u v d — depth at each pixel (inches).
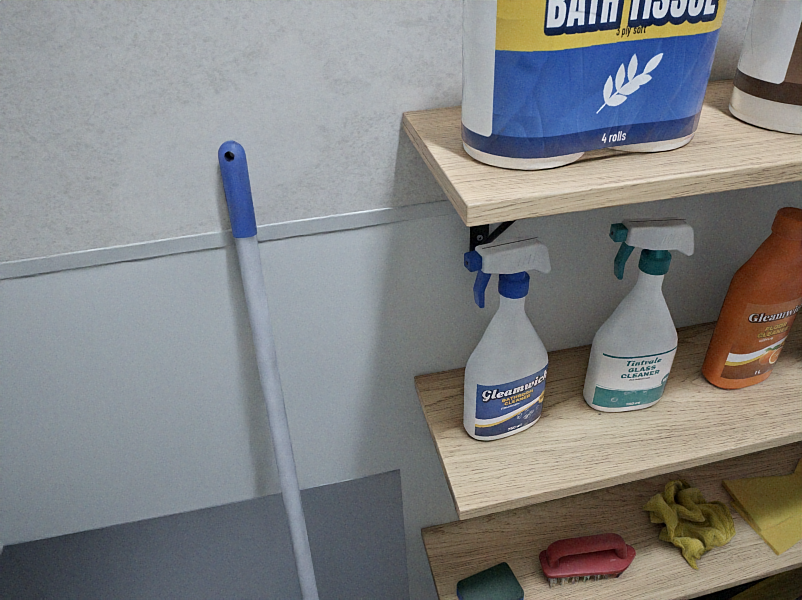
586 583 37.74
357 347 30.87
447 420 30.08
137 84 21.50
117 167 23.06
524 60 16.65
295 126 23.68
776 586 47.20
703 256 32.48
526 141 18.02
